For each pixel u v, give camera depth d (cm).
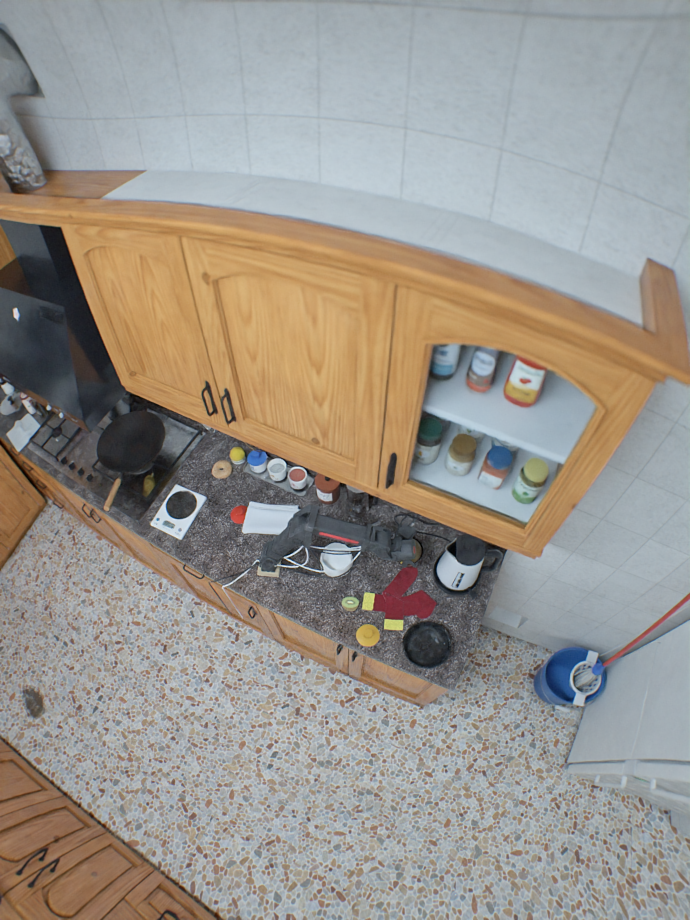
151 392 140.0
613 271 81.7
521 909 159.7
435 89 71.1
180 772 194.7
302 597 168.3
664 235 71.8
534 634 232.6
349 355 92.0
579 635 212.4
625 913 160.4
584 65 57.2
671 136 58.8
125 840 171.1
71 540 271.5
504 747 207.7
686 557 135.0
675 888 165.4
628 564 153.2
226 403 124.5
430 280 66.4
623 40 53.5
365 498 178.2
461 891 163.3
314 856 172.6
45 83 100.9
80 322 128.6
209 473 198.7
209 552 177.4
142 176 109.3
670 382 95.3
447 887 164.3
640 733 146.7
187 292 96.9
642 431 110.1
